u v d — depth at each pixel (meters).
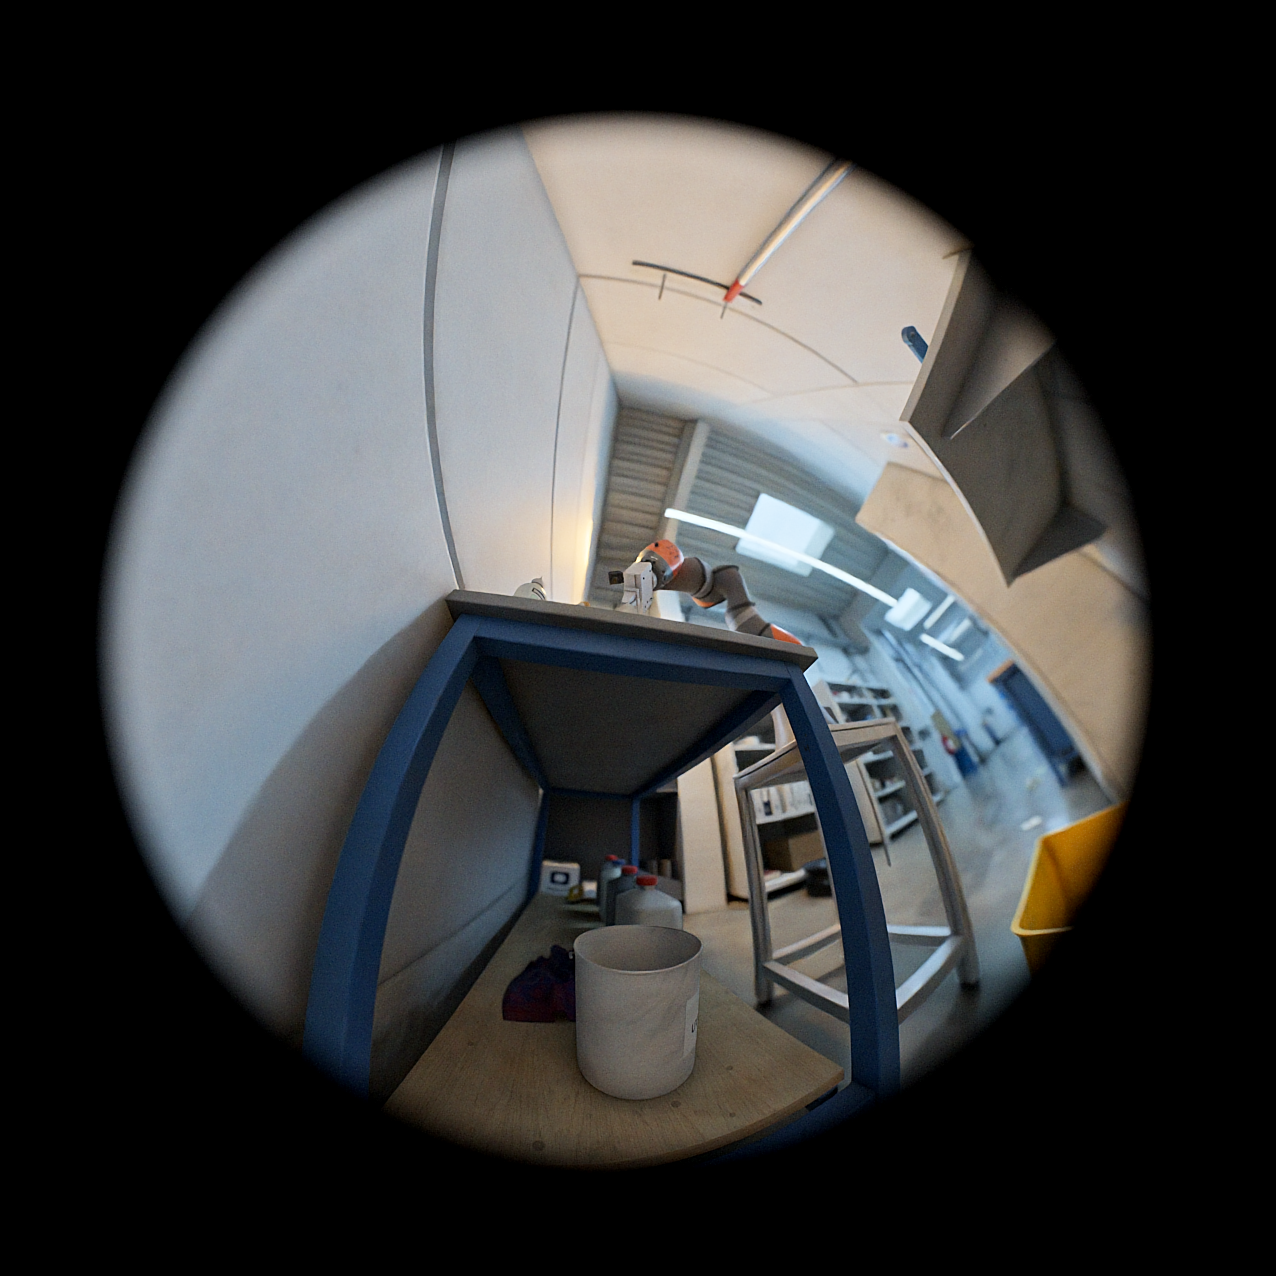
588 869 1.417
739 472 3.289
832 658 4.069
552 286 0.212
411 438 0.162
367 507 0.144
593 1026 0.095
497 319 0.168
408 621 0.244
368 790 0.142
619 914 0.417
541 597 0.464
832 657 4.094
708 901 1.041
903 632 5.581
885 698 2.766
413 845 0.225
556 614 0.337
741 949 0.498
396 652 0.227
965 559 0.468
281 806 0.065
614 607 3.650
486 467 0.334
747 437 2.355
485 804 0.519
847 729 0.424
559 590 1.304
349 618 0.152
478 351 0.180
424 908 0.203
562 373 0.484
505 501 0.447
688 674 0.360
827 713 0.635
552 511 0.838
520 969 0.259
